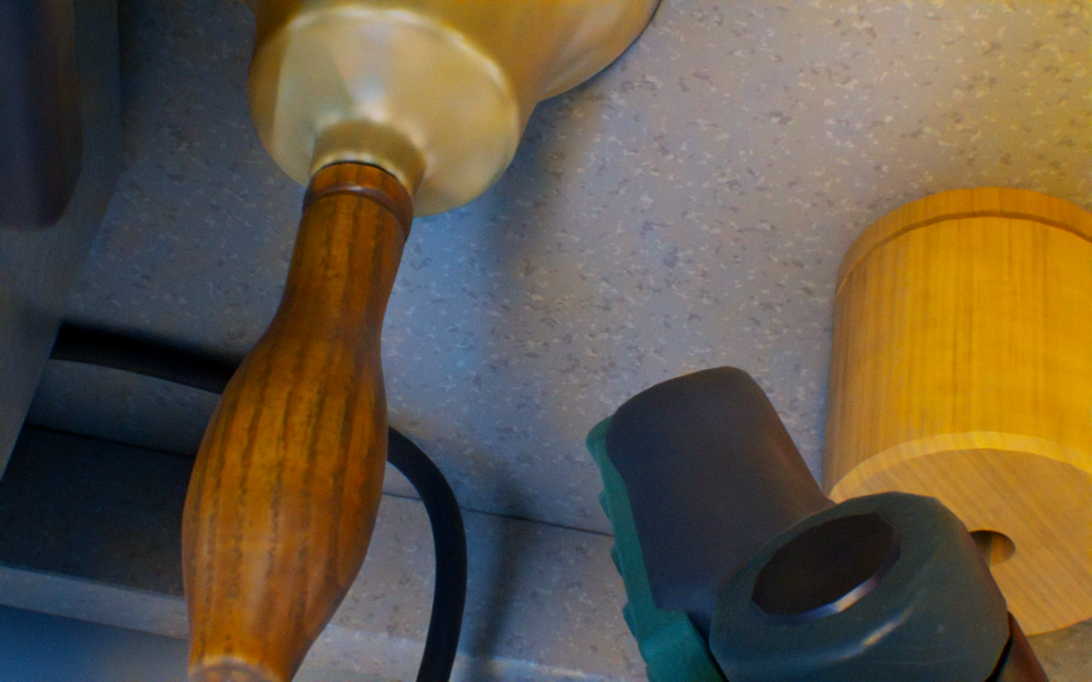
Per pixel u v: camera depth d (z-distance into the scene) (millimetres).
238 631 273
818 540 125
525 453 488
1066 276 395
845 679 116
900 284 401
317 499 283
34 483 496
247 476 283
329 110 336
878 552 120
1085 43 380
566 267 441
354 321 308
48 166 267
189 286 463
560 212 430
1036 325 385
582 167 420
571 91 406
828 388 420
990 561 392
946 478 376
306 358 297
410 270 449
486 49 336
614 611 491
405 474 462
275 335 304
